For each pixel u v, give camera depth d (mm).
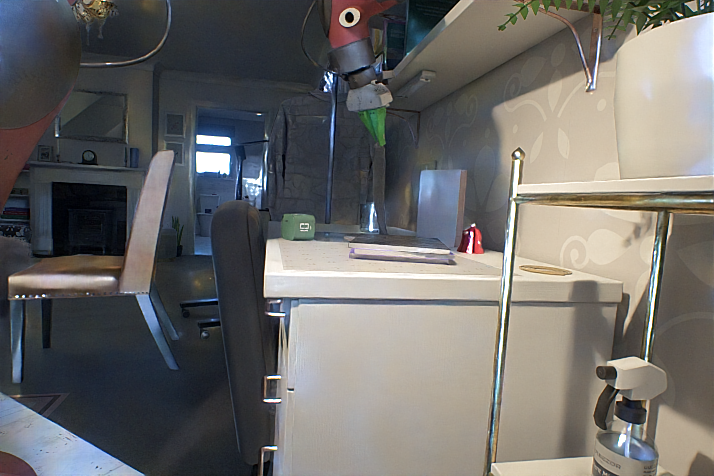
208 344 2382
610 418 688
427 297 587
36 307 2897
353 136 1931
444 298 592
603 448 478
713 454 529
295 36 4069
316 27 3828
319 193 1931
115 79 5110
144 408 1644
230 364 989
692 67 320
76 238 5062
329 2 823
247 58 4805
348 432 589
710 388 536
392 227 1776
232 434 1501
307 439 579
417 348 596
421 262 718
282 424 646
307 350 566
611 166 707
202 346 2345
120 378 1891
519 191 511
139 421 1550
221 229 971
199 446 1419
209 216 8106
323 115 1896
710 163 323
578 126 787
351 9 814
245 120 8716
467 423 623
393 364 592
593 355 652
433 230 1079
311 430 578
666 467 590
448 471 625
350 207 1951
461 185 1021
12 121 235
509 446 640
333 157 1801
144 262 1933
